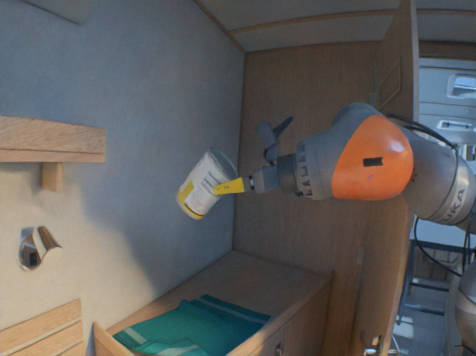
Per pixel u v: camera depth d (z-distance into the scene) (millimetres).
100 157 546
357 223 1307
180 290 1114
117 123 778
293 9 1096
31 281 539
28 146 389
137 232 903
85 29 622
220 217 1528
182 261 1189
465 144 3974
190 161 1189
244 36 1431
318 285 1178
